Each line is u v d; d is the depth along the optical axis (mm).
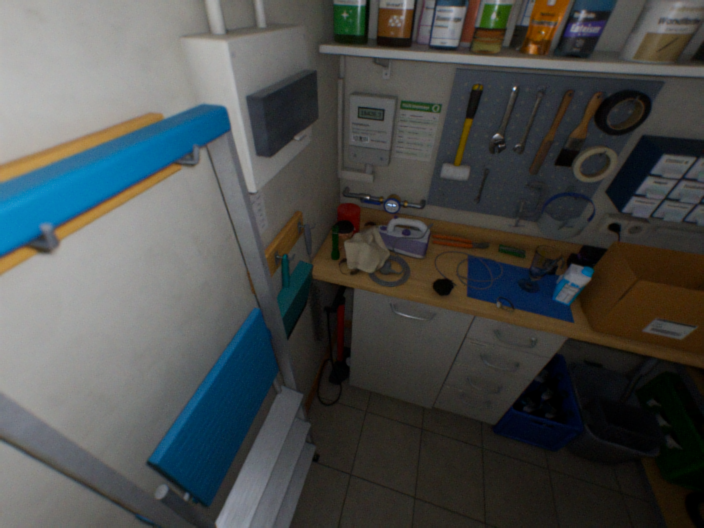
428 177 1281
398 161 1274
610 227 1158
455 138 1140
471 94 999
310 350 1520
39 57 308
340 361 1804
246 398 680
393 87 1108
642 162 969
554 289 1157
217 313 684
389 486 1422
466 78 1017
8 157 301
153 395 549
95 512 486
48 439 294
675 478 1349
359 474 1453
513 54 822
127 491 397
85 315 402
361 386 1704
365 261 1200
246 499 780
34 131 315
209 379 549
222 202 620
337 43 909
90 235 387
